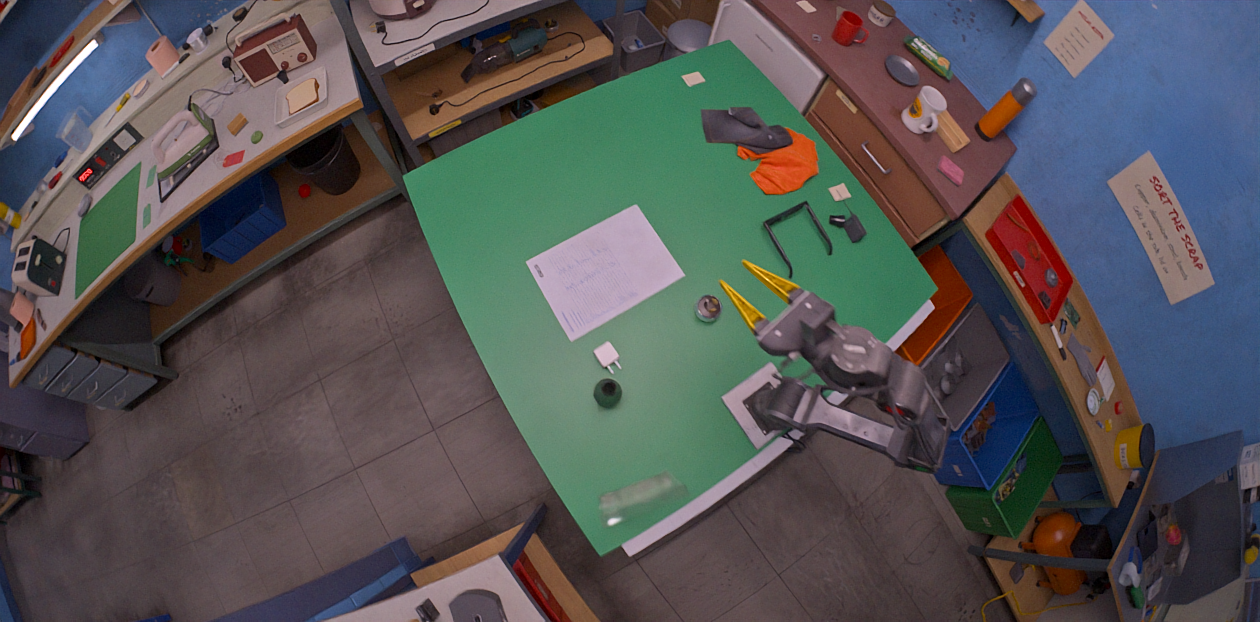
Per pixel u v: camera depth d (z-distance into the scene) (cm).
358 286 164.8
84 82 62.9
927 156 109.5
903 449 61.6
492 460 143.8
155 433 112.6
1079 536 96.2
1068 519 107.0
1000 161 114.2
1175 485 58.1
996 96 118.4
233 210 150.3
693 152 115.8
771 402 77.4
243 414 131.2
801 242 107.7
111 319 95.9
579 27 172.4
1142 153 74.8
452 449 143.4
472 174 106.4
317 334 153.2
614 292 97.5
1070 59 87.0
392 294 165.5
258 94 101.2
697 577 131.5
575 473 80.1
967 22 115.0
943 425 56.1
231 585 92.8
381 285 166.5
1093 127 88.8
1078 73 86.5
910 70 124.0
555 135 113.7
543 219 103.2
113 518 79.0
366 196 164.4
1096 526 91.8
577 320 93.9
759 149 115.8
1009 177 125.5
